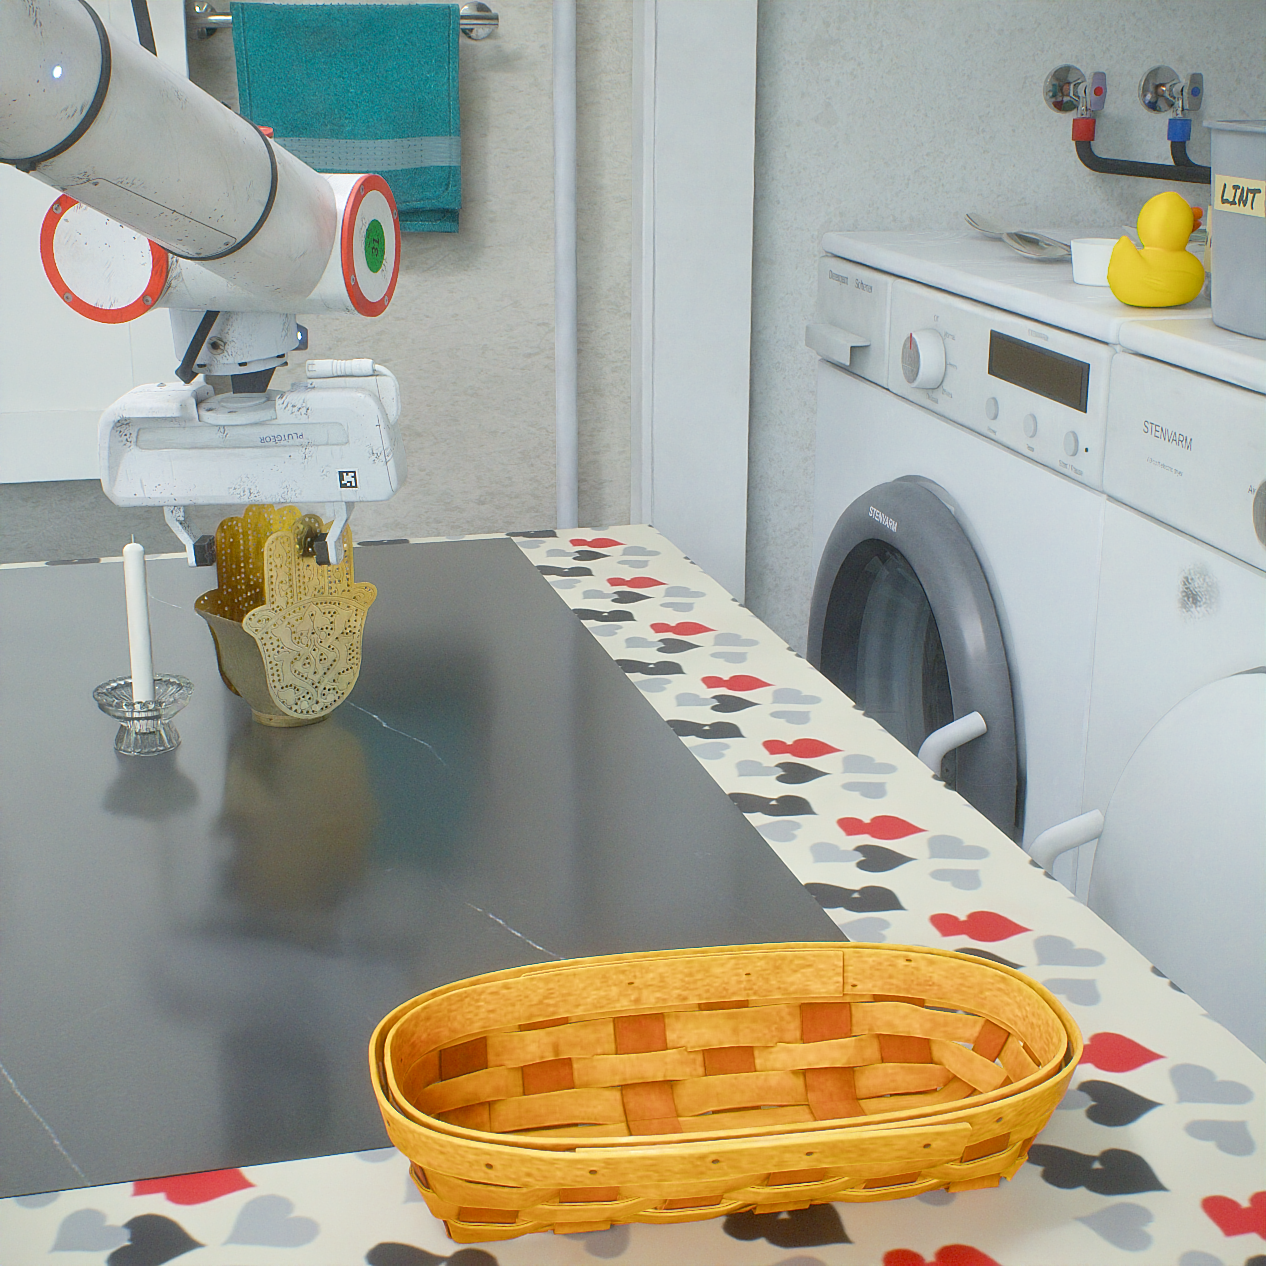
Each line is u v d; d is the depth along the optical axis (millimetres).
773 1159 732
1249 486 1316
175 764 1266
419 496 2182
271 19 1924
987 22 2181
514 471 2200
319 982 977
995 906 1068
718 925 1042
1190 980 1352
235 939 1023
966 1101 754
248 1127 847
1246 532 1323
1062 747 1637
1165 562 1446
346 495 1267
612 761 1275
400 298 2114
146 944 1016
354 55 1955
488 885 1089
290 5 1933
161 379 1936
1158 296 1534
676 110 2066
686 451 2179
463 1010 840
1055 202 2263
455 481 2187
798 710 1375
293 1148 831
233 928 1035
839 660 2097
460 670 1454
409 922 1043
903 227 2227
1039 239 2066
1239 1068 900
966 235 2100
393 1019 819
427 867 1112
